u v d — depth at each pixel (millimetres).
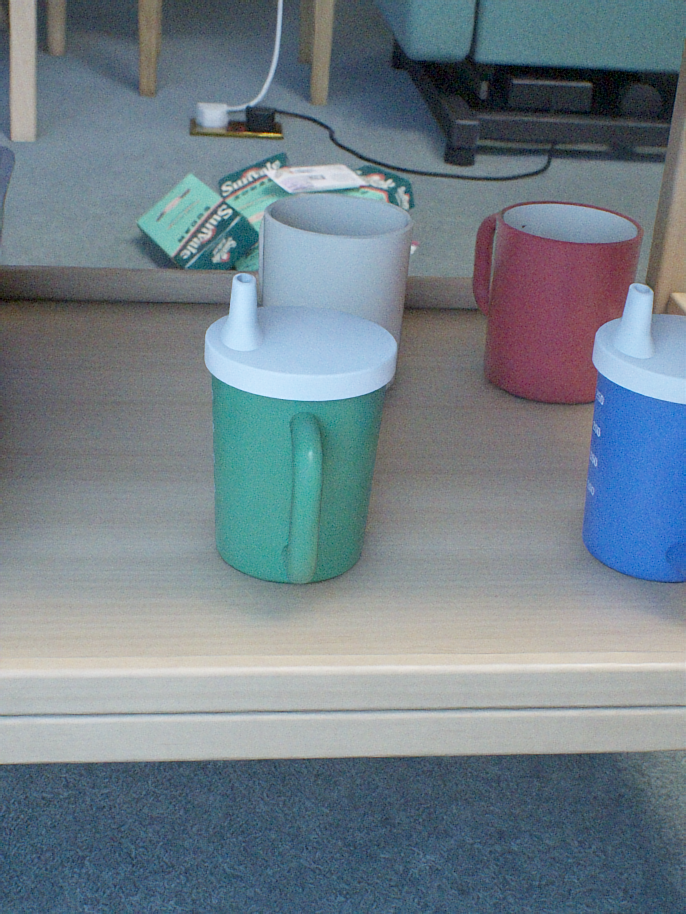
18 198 1951
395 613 632
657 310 981
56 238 1813
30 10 2169
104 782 894
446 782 916
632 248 814
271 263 808
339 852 852
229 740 564
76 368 845
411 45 2235
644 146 2309
